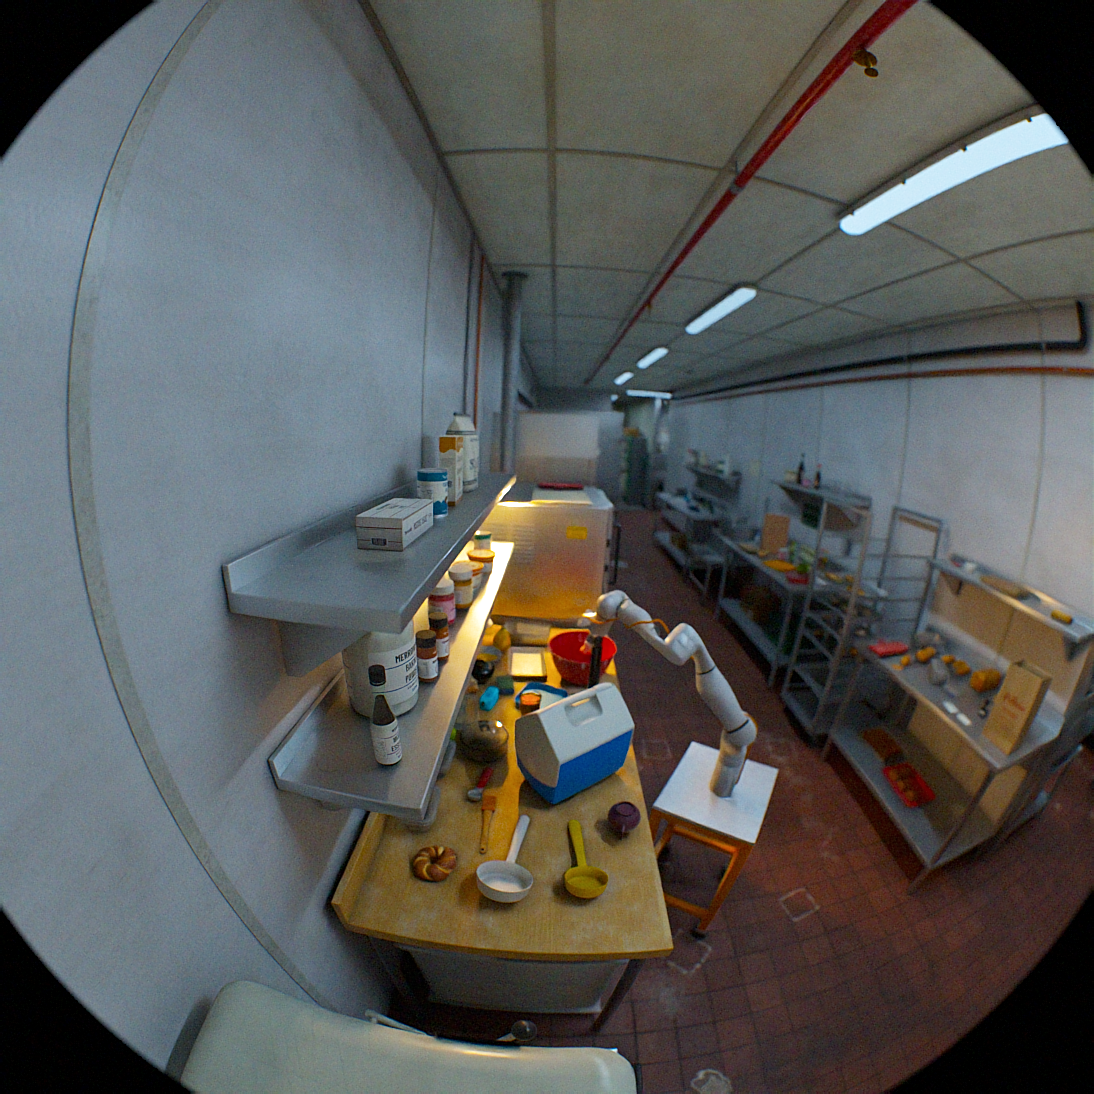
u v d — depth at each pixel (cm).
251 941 42.0
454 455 116.3
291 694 69.5
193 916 32.3
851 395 310.3
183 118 24.4
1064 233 45.9
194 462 45.2
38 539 22.4
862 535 299.7
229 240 42.6
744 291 227.2
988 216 73.0
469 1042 28.2
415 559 72.1
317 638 65.9
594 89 82.2
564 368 691.9
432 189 120.9
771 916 133.9
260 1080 12.3
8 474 18.2
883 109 55.2
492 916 76.9
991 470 167.0
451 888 83.7
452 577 133.0
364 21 47.0
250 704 57.1
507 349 262.9
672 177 126.5
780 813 196.5
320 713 77.1
